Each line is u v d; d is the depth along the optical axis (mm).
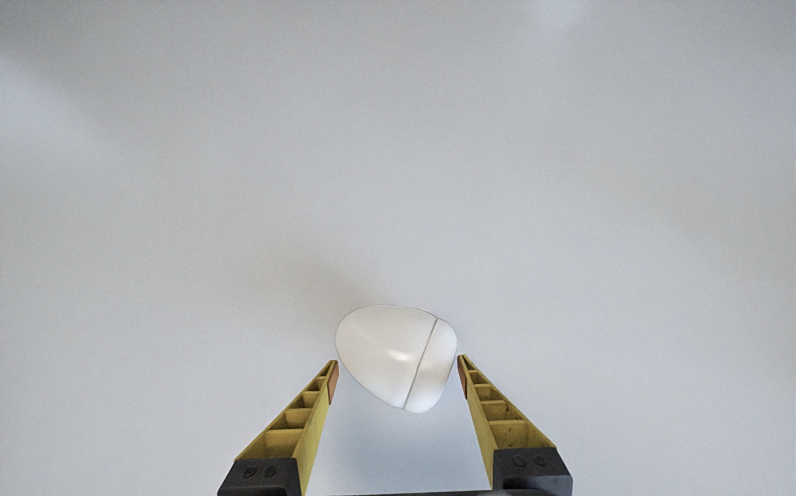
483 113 333
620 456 193
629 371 214
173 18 459
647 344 221
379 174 304
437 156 310
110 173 327
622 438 197
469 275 252
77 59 426
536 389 212
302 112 351
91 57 426
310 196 297
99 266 277
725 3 394
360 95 358
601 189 281
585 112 325
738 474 186
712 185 276
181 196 307
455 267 256
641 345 221
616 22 390
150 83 392
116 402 225
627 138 306
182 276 267
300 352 233
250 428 212
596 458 193
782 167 280
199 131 347
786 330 219
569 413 205
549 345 224
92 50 434
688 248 251
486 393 167
